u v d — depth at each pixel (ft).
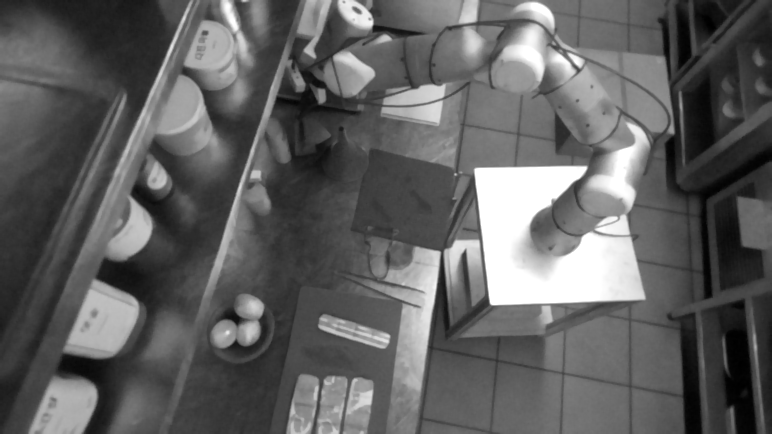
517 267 4.696
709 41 7.252
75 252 1.531
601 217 3.832
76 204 1.536
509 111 8.764
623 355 7.234
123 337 2.354
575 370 7.134
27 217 1.529
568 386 7.048
